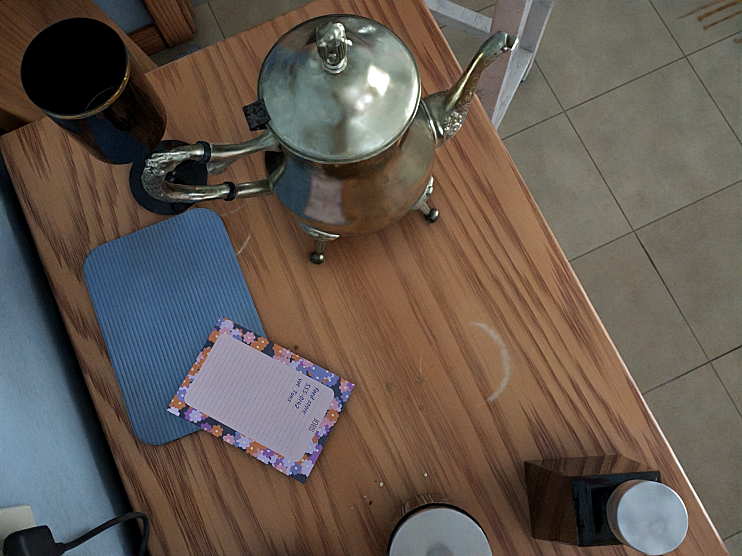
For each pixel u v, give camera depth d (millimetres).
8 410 501
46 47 478
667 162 1545
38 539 424
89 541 530
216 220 638
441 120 555
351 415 600
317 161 457
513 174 643
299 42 464
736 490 1389
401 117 457
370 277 626
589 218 1522
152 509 588
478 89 1113
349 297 623
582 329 610
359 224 542
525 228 632
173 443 600
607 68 1599
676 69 1593
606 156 1552
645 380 1442
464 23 1484
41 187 656
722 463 1401
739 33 1608
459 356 608
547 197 1536
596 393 597
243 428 595
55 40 480
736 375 1438
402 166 513
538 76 1601
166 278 627
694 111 1569
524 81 1599
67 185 656
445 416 597
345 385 600
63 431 570
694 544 568
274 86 461
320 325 618
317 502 585
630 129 1565
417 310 618
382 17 684
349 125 449
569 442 589
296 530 581
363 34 463
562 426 592
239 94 670
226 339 612
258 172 652
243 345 611
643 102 1578
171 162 474
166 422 599
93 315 627
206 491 590
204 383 604
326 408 596
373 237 634
